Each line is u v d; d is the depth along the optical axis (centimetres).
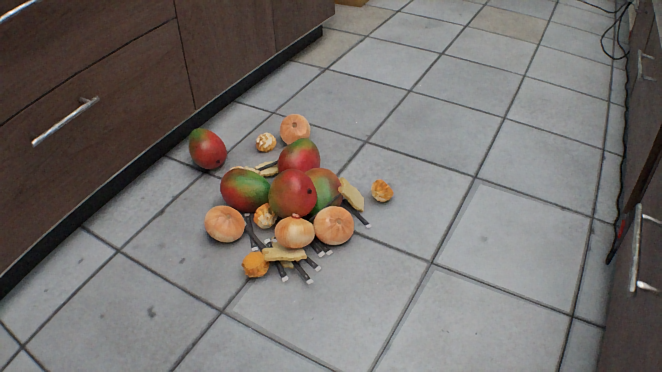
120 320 85.6
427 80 151.3
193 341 82.9
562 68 160.0
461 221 104.9
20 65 72.4
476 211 107.1
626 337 56.9
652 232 62.3
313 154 111.4
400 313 87.5
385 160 121.0
